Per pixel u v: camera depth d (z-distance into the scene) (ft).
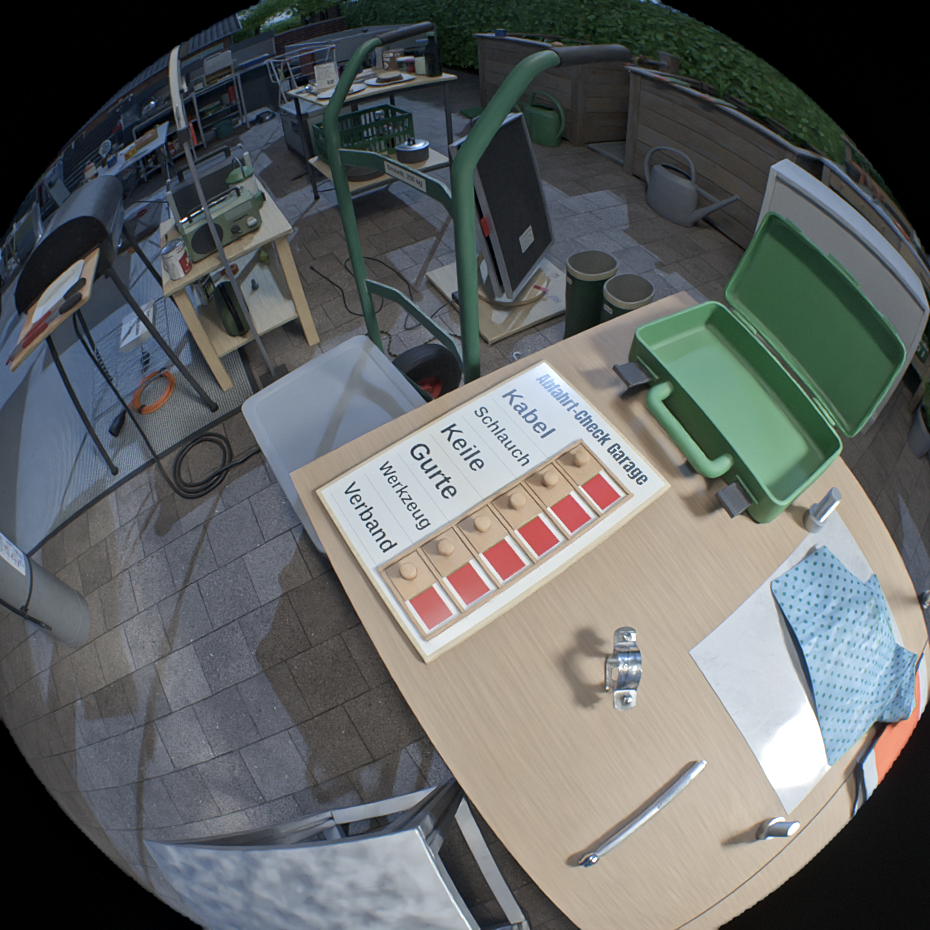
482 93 9.474
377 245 6.509
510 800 1.206
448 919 0.906
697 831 1.067
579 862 1.046
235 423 5.067
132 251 7.535
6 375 6.413
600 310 4.654
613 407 1.851
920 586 3.537
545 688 1.375
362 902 0.937
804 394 1.663
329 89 4.968
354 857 1.029
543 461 1.717
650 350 1.773
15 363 2.292
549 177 7.490
